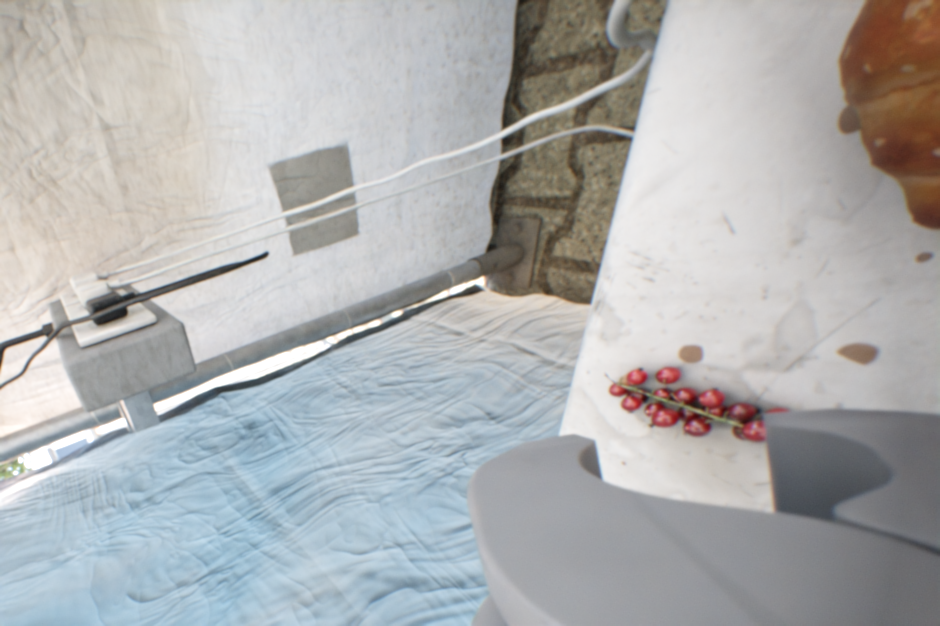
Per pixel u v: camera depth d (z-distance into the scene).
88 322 0.485
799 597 0.051
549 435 0.591
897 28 0.102
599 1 0.711
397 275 0.937
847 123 0.138
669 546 0.066
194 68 0.637
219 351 0.862
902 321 0.143
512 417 0.641
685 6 0.159
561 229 0.896
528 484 0.098
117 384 0.445
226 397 0.882
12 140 0.595
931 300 0.137
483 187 0.940
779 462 0.098
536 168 0.891
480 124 0.865
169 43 0.618
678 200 0.180
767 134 0.153
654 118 0.178
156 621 0.485
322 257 0.856
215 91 0.657
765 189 0.158
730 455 0.198
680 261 0.187
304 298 0.889
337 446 0.667
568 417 0.263
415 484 0.566
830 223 0.148
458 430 0.636
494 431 0.627
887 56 0.104
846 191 0.143
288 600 0.467
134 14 0.600
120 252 0.705
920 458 0.066
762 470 0.190
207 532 0.584
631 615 0.056
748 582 0.055
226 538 0.560
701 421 0.193
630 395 0.219
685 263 0.186
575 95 0.786
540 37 0.800
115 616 0.507
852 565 0.053
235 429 0.761
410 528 0.509
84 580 0.551
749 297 0.173
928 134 0.105
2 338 0.696
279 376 0.935
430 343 0.868
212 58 0.643
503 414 0.650
